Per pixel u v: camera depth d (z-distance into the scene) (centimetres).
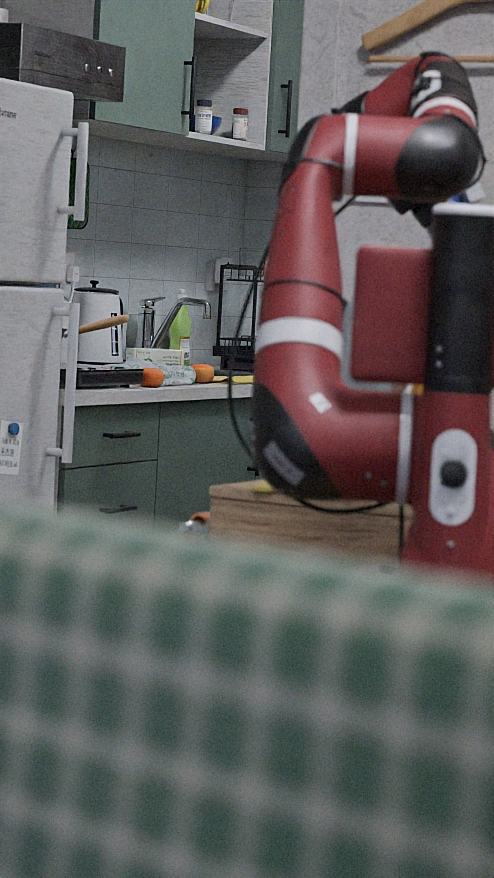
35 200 461.1
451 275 254.2
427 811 65.5
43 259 465.8
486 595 66.0
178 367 549.5
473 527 255.2
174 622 73.6
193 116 571.1
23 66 484.9
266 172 676.4
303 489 264.0
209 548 74.6
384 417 262.0
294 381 265.2
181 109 572.1
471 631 64.8
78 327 469.2
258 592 71.2
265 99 619.7
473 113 293.3
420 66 312.9
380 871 66.7
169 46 563.6
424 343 259.9
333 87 370.3
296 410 263.1
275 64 619.0
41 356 468.3
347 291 372.1
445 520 254.6
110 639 75.9
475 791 64.1
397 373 260.5
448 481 254.1
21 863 78.8
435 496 255.2
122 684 75.5
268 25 618.3
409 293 259.6
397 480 262.3
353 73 370.0
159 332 614.7
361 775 67.4
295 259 272.0
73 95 513.3
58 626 78.0
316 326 268.7
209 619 72.4
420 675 65.7
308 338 267.8
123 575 75.8
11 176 452.2
